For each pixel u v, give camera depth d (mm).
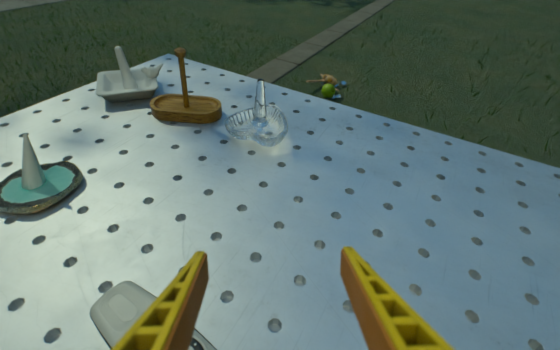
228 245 325
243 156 444
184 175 406
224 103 561
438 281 306
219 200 375
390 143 491
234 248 323
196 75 647
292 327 265
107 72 576
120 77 582
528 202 403
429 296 294
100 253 310
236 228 343
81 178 380
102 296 257
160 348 80
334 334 262
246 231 341
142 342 87
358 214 370
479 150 490
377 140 495
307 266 311
